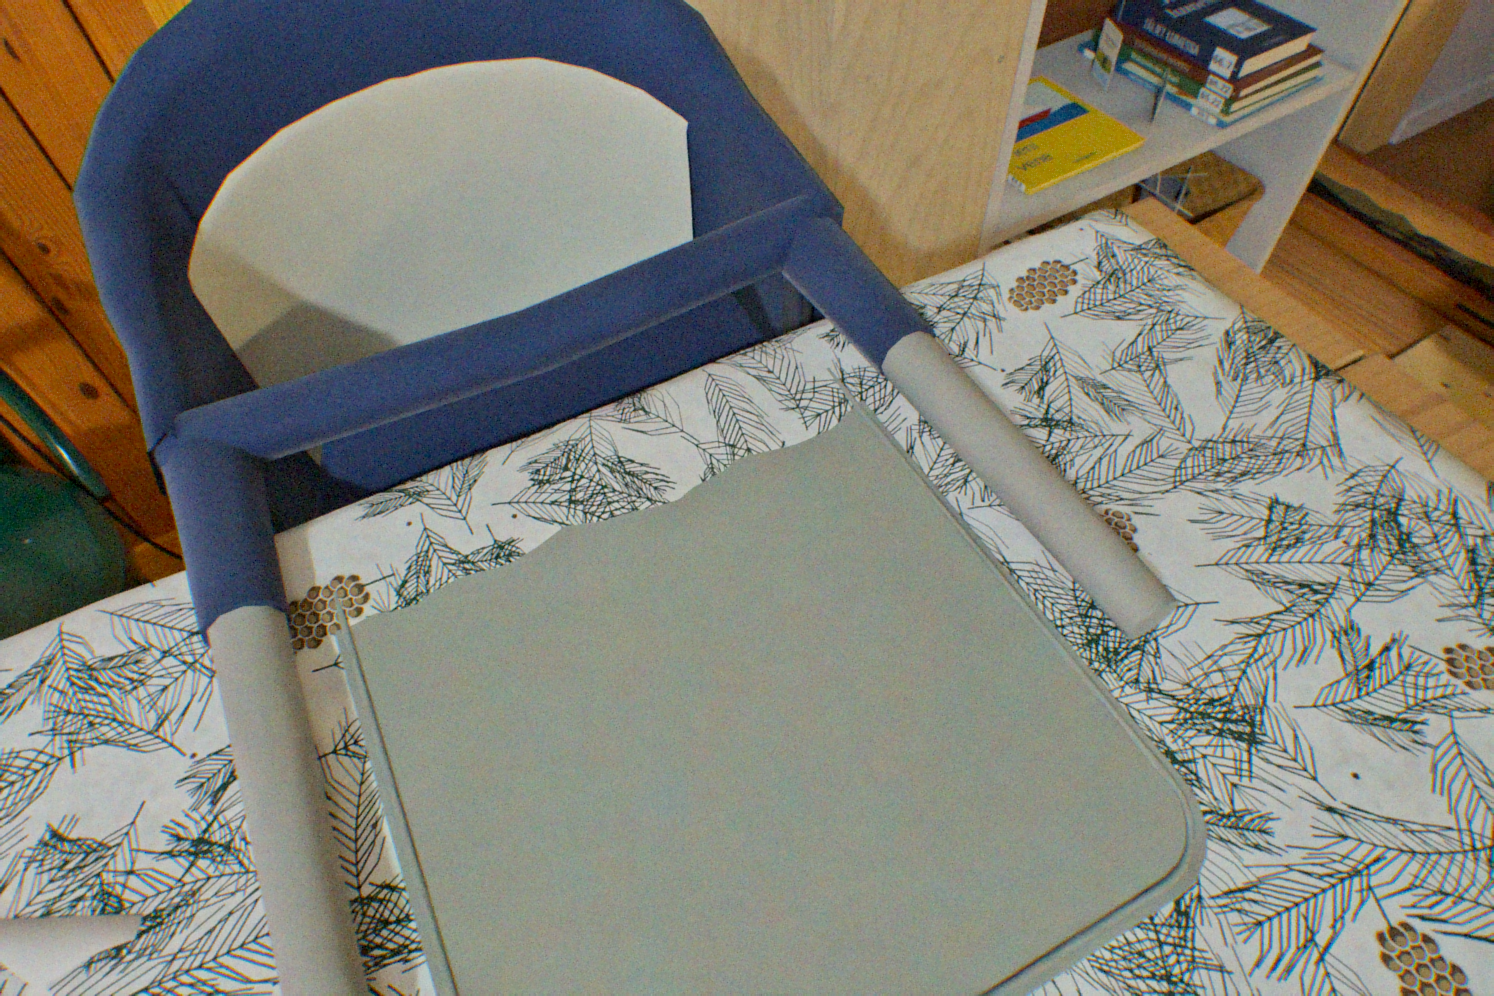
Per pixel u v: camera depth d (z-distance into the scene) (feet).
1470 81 6.048
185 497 1.283
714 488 1.381
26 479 2.715
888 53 2.590
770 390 1.490
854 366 1.522
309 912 0.956
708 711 1.162
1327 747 1.106
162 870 1.072
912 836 1.057
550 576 1.296
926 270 3.380
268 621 1.187
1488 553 1.263
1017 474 1.281
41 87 2.801
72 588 2.476
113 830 1.103
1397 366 1.494
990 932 0.992
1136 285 1.622
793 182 1.648
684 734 1.144
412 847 1.068
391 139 1.835
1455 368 4.701
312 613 1.270
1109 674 1.178
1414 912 0.992
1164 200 4.692
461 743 1.149
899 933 0.995
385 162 1.856
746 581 1.278
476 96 1.851
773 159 1.681
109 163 1.501
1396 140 6.001
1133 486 1.360
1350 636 1.194
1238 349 1.524
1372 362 1.502
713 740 1.138
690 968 0.982
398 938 1.017
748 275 1.590
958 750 1.118
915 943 0.988
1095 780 1.088
